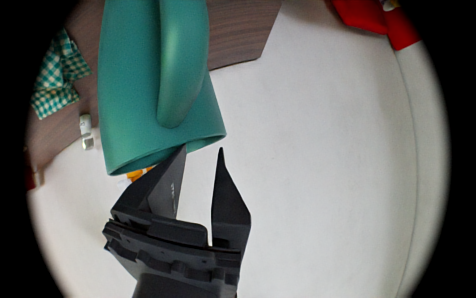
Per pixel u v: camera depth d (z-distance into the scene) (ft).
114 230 0.203
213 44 0.832
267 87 1.239
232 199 0.287
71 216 1.100
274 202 1.286
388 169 1.422
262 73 1.231
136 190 0.265
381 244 1.488
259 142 1.253
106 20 0.220
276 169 1.274
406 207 1.527
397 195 1.474
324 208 1.336
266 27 0.778
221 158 0.402
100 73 0.234
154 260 0.206
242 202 0.283
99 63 0.238
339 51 1.290
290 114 1.266
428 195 1.301
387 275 1.590
